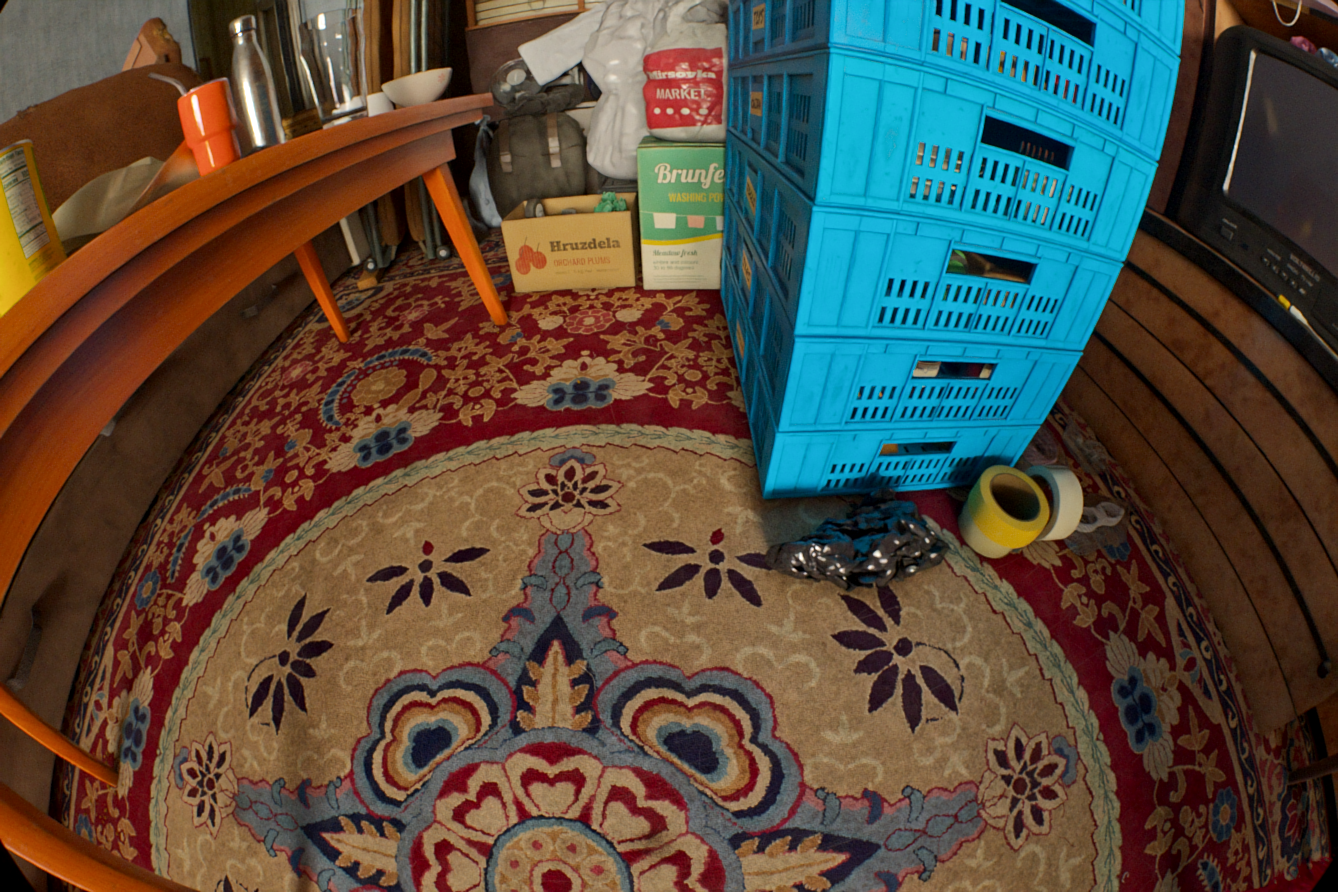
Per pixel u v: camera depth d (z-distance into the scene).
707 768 0.349
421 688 0.395
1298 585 0.170
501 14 1.367
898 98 0.251
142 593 0.395
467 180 2.054
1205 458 0.391
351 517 0.564
